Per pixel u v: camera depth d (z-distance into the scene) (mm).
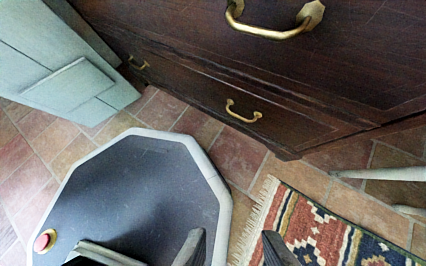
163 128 617
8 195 587
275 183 462
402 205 382
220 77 281
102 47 581
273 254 64
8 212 557
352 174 368
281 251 63
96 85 509
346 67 138
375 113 163
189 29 214
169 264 214
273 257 63
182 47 268
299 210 423
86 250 229
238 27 136
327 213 411
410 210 362
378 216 398
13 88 393
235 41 185
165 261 216
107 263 211
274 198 444
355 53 124
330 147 266
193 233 82
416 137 467
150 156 292
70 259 219
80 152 626
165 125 622
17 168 638
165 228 235
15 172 629
